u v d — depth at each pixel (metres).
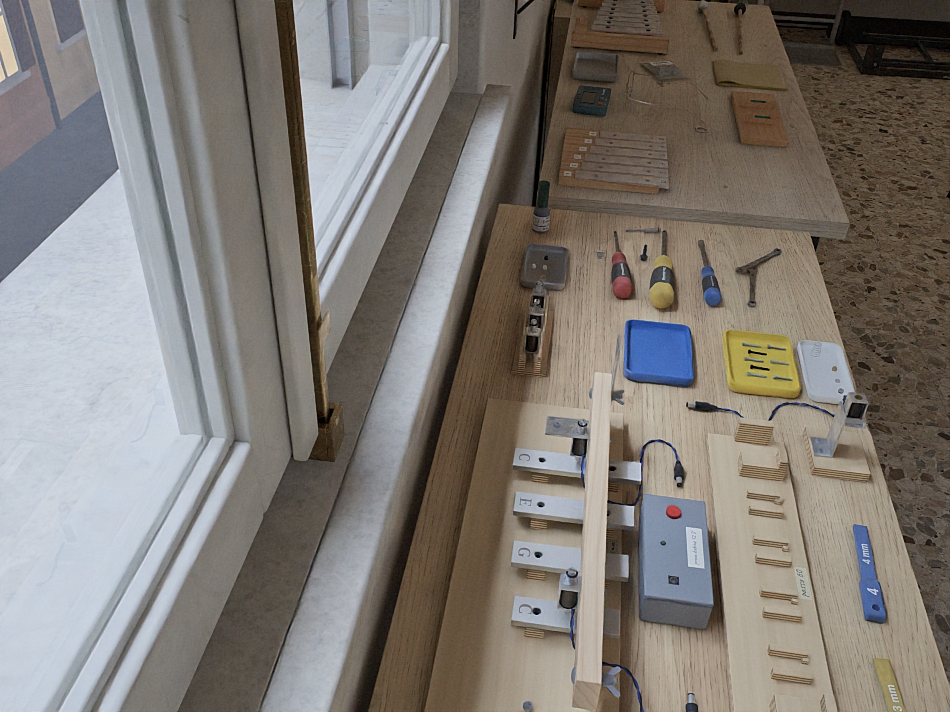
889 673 0.755
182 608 0.428
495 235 1.317
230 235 0.434
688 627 0.790
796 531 0.869
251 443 0.505
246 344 0.473
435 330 0.750
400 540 0.884
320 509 0.589
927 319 2.605
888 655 0.776
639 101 1.658
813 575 0.841
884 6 4.561
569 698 0.716
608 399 0.901
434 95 0.964
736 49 1.986
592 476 0.815
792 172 1.512
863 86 4.043
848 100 3.908
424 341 0.737
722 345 1.120
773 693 0.732
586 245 1.302
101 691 0.380
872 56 4.128
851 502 0.916
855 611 0.810
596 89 1.730
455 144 1.038
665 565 0.795
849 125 3.696
